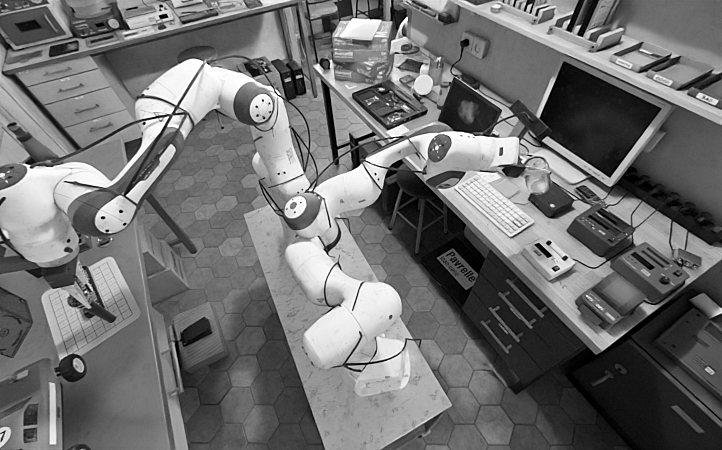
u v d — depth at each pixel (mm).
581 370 1481
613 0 1067
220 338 1767
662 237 1167
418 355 1050
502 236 1203
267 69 3107
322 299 819
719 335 1177
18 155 2057
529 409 1553
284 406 1611
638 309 1012
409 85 1868
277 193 1057
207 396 1656
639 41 1132
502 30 1598
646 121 1069
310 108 3208
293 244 903
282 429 1552
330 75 1989
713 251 1123
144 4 2637
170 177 2686
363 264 1268
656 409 1211
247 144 2906
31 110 2187
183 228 2345
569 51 1124
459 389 1620
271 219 1430
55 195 611
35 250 617
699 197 1183
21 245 605
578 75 1200
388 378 965
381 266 2074
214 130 3060
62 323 987
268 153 977
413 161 1475
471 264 1988
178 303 1985
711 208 1165
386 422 940
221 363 1753
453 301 1905
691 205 1157
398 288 1973
